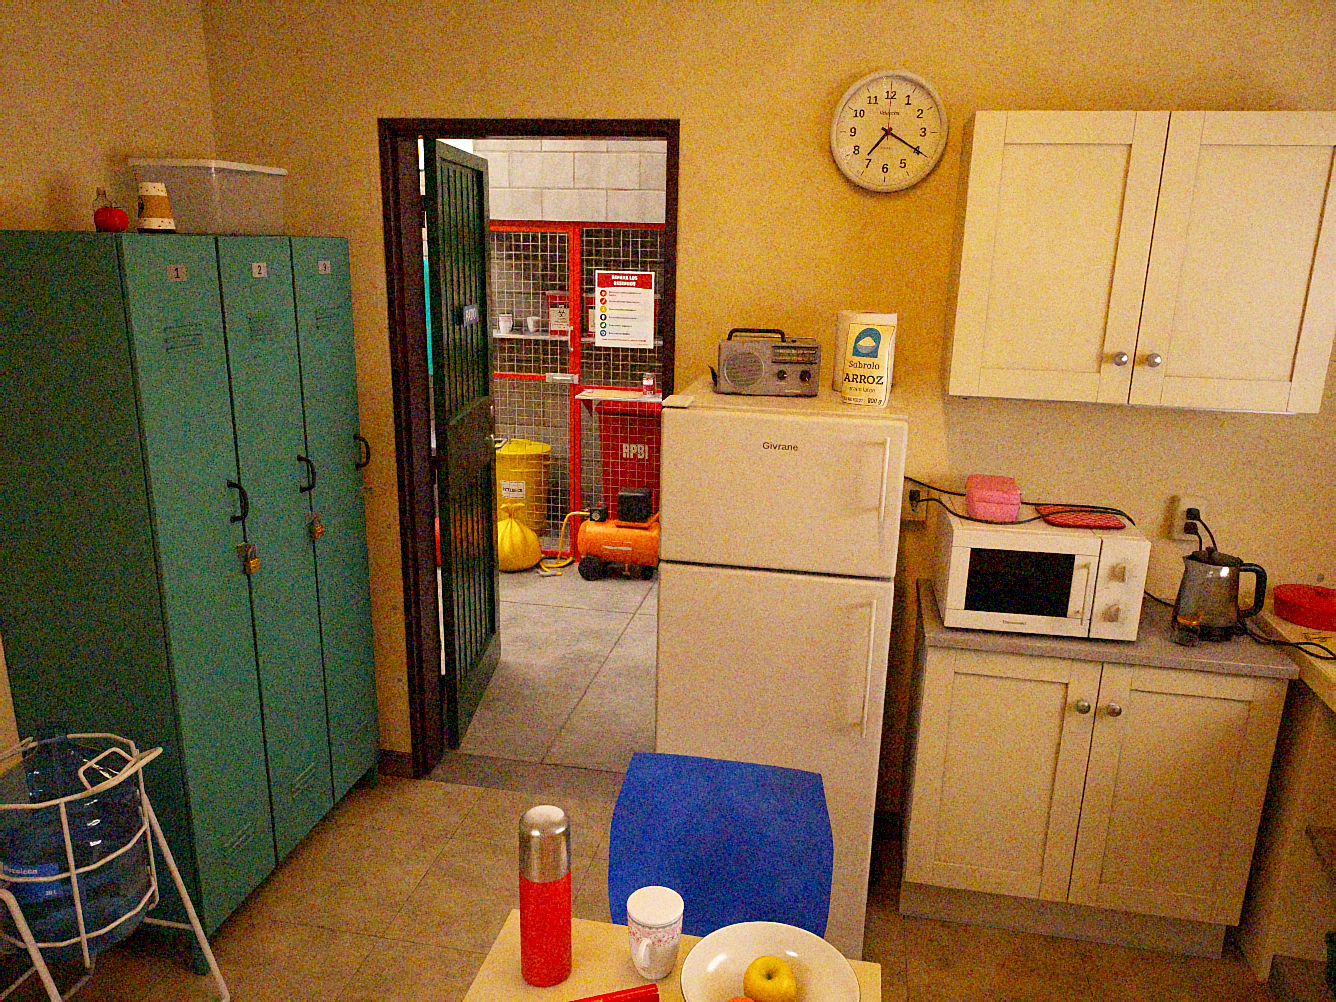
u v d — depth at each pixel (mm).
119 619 2224
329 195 2892
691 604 2315
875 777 2344
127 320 2028
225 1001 2359
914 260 2636
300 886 2802
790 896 1909
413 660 3244
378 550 3168
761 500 2218
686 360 2821
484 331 3867
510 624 4735
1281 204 2183
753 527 2238
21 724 2357
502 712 3857
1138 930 2628
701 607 2312
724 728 2383
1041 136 2230
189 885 2389
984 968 2549
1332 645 2380
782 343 2361
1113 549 2340
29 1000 2365
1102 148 2221
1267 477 2611
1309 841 2404
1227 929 2720
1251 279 2233
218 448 2329
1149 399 2332
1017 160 2259
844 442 2149
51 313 2054
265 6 2785
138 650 2236
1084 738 2452
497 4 2665
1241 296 2245
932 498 2627
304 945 2571
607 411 5497
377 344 2985
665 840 1952
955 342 2380
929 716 2513
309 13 2767
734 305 2755
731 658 2332
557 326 5941
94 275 2012
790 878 1908
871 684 2283
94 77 2454
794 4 2530
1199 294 2261
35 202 2308
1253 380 2279
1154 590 2741
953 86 2510
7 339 2090
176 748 2288
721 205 2691
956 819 2582
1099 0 2401
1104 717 2428
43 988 2404
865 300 2686
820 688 2309
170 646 2220
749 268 2721
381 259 2913
